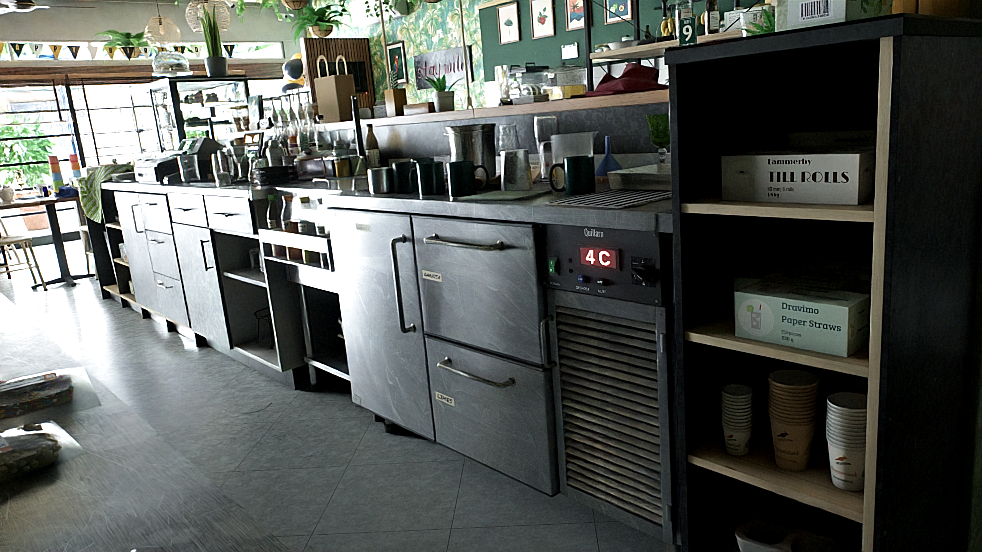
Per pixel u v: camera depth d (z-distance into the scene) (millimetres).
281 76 10612
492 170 2561
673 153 1342
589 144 2398
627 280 1510
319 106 3808
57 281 6084
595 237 1552
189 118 5199
